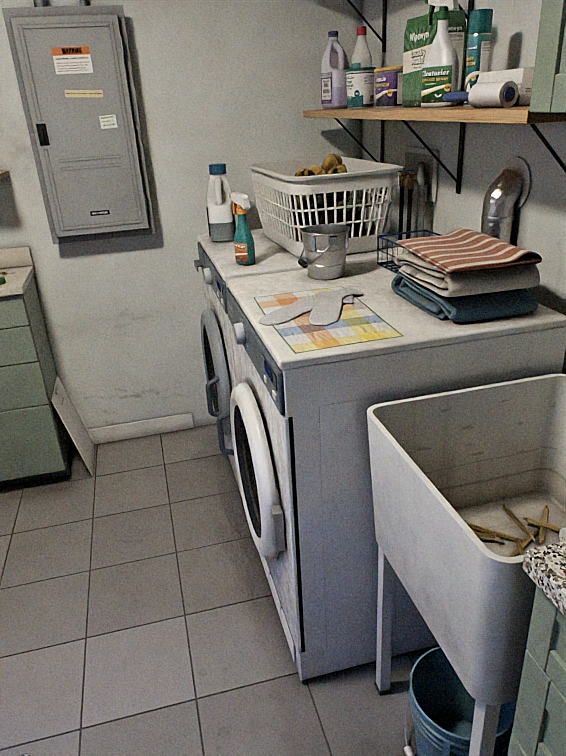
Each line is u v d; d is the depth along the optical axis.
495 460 1.407
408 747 1.443
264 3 2.328
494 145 1.700
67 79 2.169
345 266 1.878
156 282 2.663
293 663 1.707
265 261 1.995
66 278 2.561
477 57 1.486
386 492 1.229
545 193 1.522
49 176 2.282
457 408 1.327
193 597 1.958
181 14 2.275
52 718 1.593
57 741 1.534
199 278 2.703
